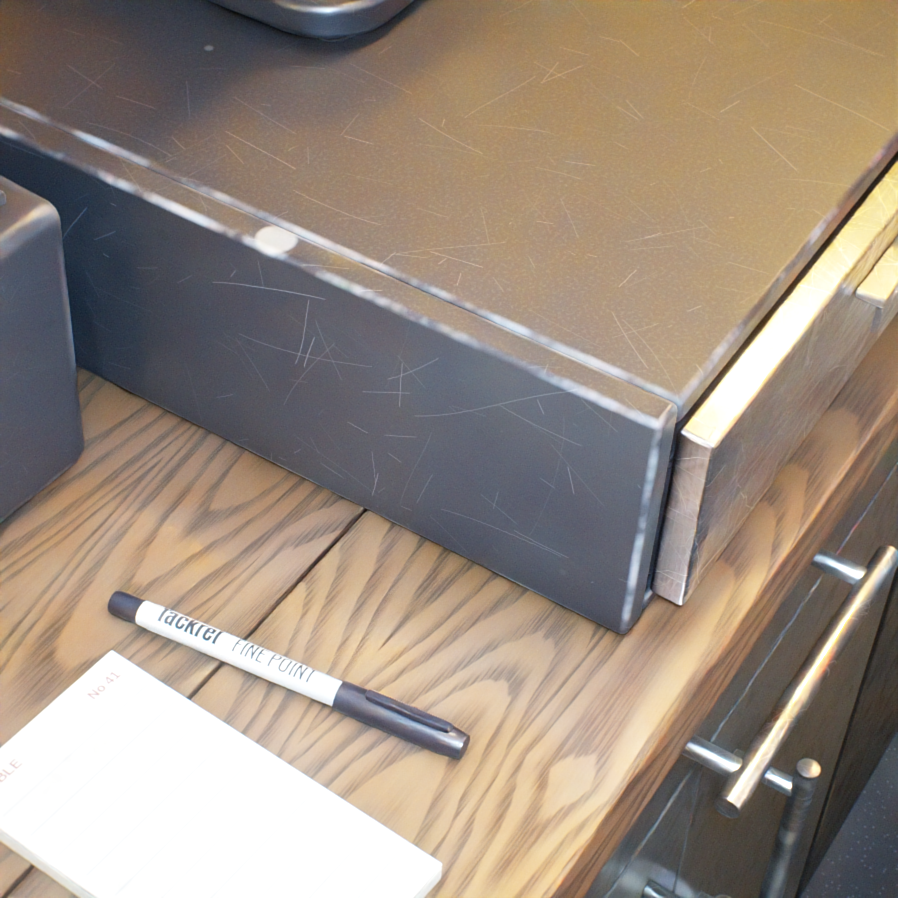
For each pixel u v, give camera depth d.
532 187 0.717
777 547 0.748
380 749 0.673
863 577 0.898
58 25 0.774
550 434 0.662
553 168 0.725
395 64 0.767
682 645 0.712
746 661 0.929
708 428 0.653
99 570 0.723
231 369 0.735
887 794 1.729
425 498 0.718
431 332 0.664
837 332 0.737
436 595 0.723
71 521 0.739
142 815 0.639
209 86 0.751
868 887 1.661
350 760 0.669
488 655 0.704
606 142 0.738
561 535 0.689
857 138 0.748
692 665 0.706
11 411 0.698
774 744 0.829
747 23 0.801
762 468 0.721
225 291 0.710
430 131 0.738
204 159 0.718
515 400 0.661
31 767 0.650
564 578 0.702
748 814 1.128
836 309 0.719
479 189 0.714
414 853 0.634
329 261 0.681
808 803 0.988
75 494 0.749
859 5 0.815
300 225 0.694
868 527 1.078
